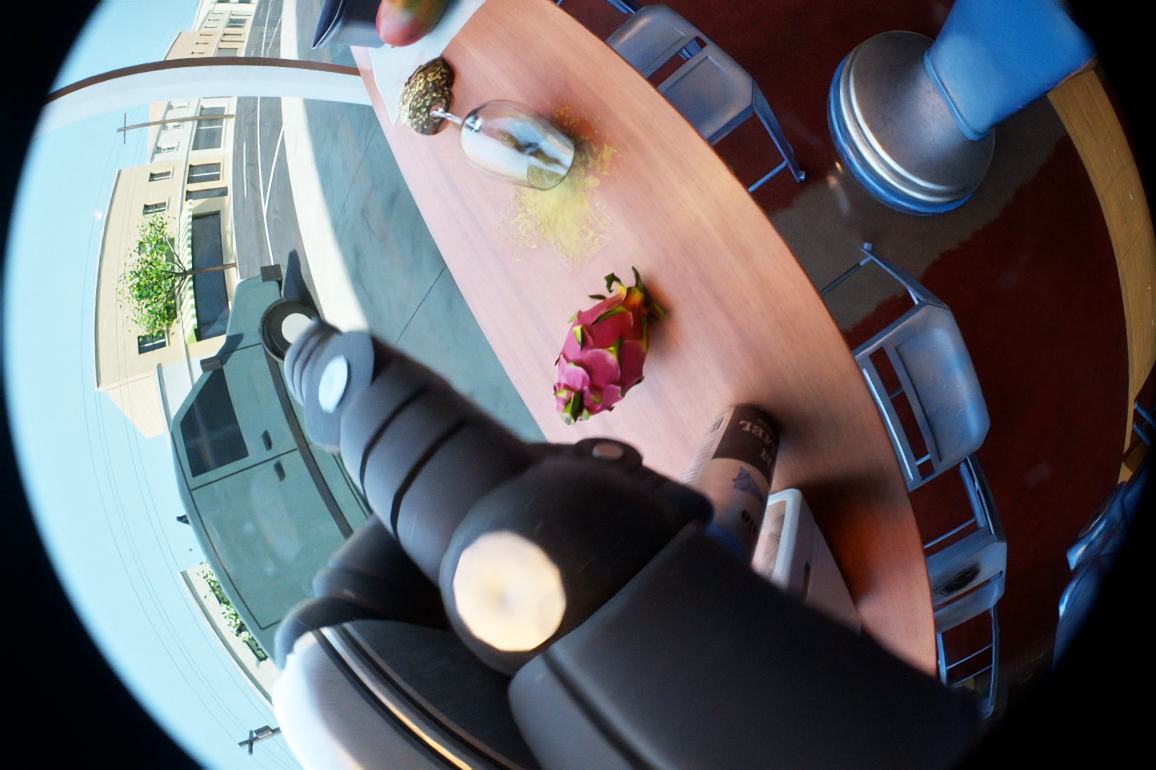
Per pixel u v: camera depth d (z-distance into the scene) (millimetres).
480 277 440
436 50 412
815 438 266
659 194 302
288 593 1956
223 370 2545
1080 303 390
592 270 353
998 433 719
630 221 322
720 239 282
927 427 415
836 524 261
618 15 1233
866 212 957
